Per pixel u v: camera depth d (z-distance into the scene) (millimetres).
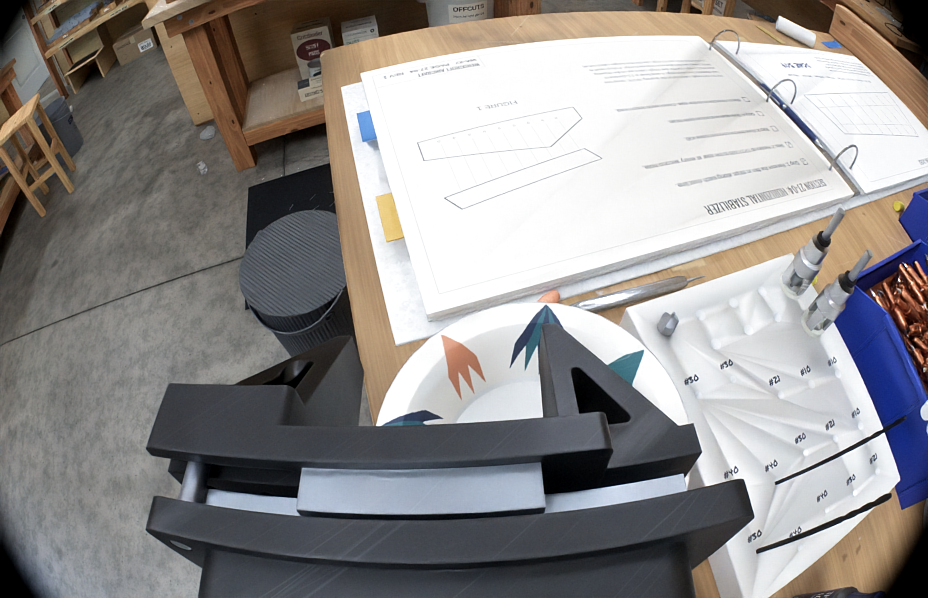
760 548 200
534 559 60
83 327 1443
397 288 353
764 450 238
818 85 520
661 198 372
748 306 295
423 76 487
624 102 450
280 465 75
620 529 61
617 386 110
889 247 358
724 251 362
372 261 372
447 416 278
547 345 122
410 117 444
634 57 508
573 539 61
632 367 259
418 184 390
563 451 72
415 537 63
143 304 1488
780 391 259
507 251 347
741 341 281
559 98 454
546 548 60
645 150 406
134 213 1773
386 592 60
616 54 511
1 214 1673
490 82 474
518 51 513
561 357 119
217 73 1451
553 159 401
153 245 1648
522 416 287
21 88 2899
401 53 558
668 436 97
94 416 1236
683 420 238
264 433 77
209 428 78
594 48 518
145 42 2850
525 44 524
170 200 1790
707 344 282
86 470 1124
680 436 97
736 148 410
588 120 432
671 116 437
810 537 200
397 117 445
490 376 290
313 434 77
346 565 62
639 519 61
